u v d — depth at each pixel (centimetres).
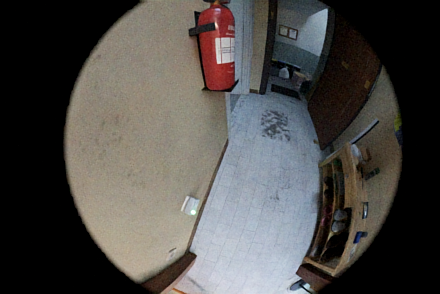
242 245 47.6
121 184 9.7
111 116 6.8
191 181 41.6
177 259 25.4
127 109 9.9
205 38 15.1
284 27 113.4
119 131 9.2
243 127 108.3
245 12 39.0
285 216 58.6
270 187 73.4
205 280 21.7
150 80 12.4
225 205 66.5
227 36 15.4
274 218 58.9
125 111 9.6
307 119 119.7
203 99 35.5
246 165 84.6
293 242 43.4
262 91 143.3
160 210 21.6
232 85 30.6
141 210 14.0
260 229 54.8
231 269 32.9
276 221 57.2
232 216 61.7
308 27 75.3
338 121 61.1
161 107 18.2
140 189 14.9
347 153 42.0
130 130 11.7
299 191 69.0
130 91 9.1
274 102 137.9
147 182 17.4
